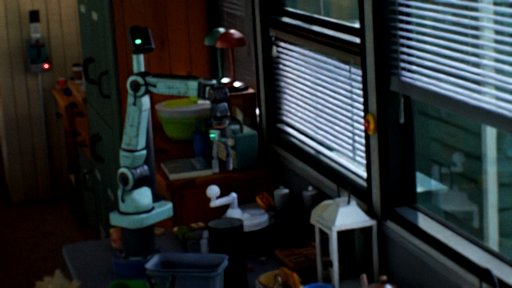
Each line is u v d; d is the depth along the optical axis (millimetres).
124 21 4457
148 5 4474
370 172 2945
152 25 4492
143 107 3127
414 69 2650
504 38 2219
